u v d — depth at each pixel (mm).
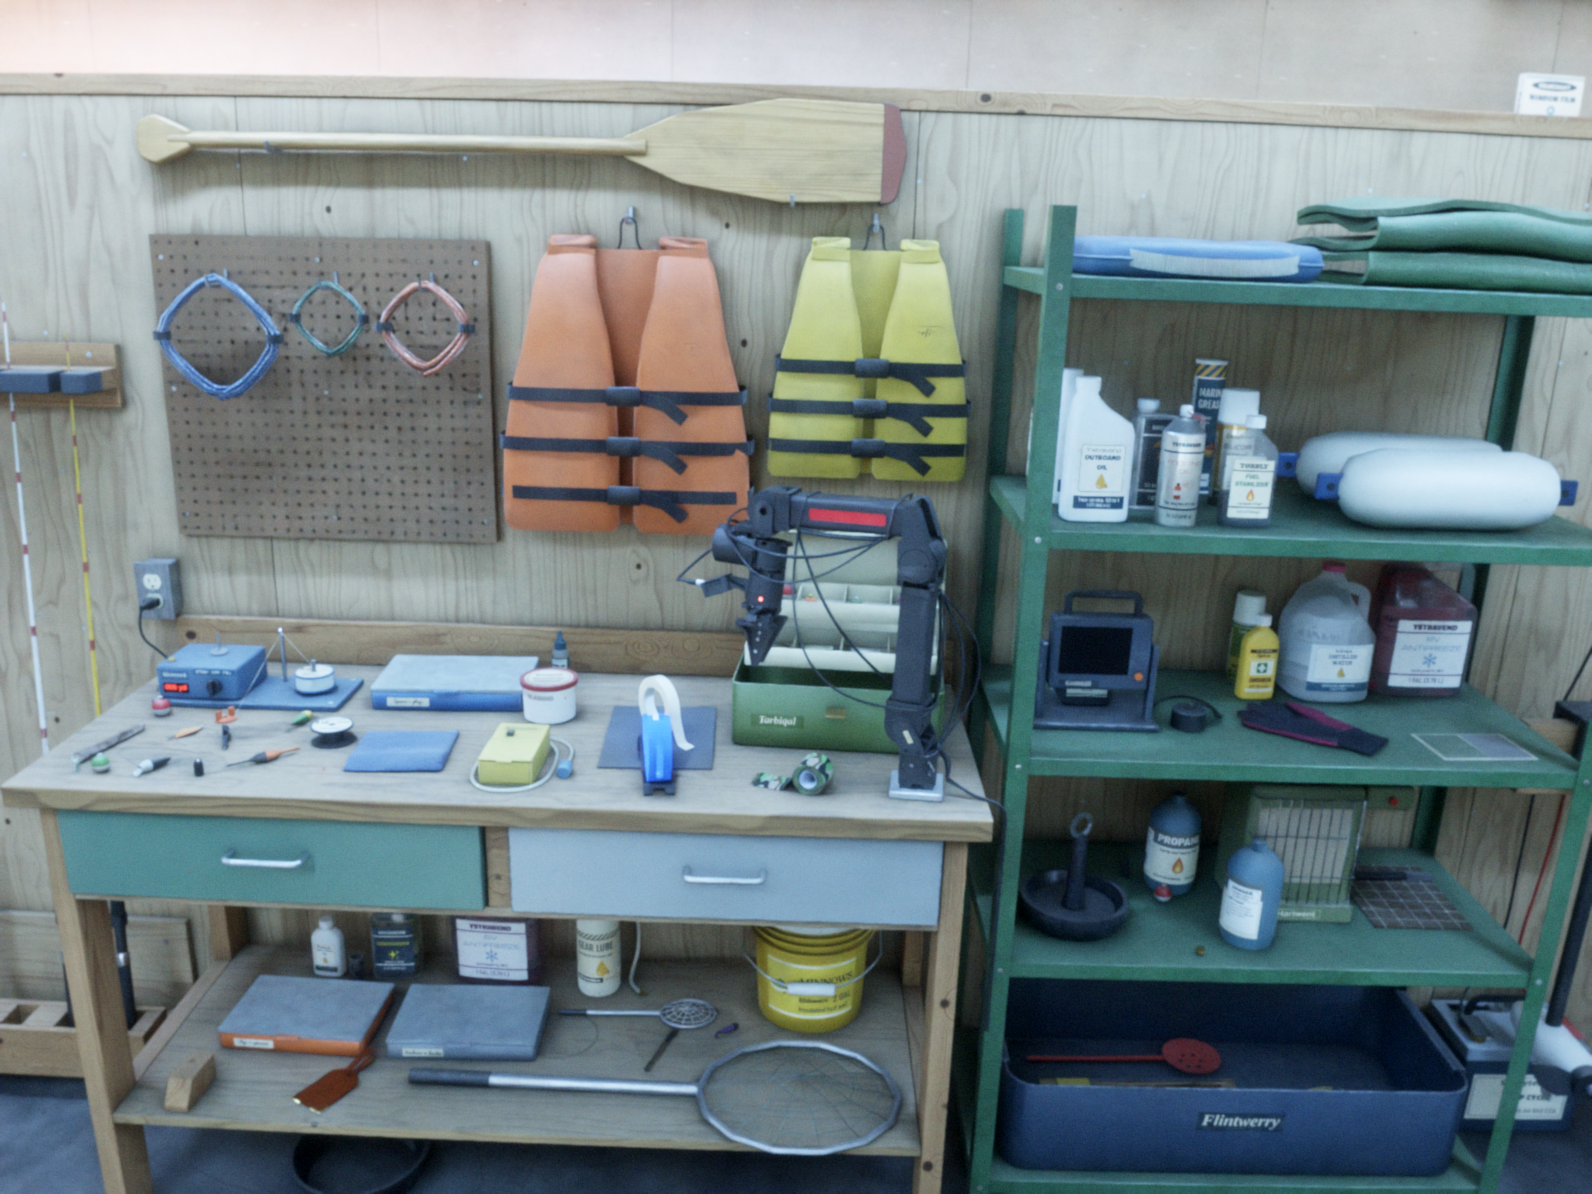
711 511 2299
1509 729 2216
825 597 2330
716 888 1973
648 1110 2203
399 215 2264
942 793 1972
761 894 1975
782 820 1914
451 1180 2373
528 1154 2448
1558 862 2079
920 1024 2468
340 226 2270
